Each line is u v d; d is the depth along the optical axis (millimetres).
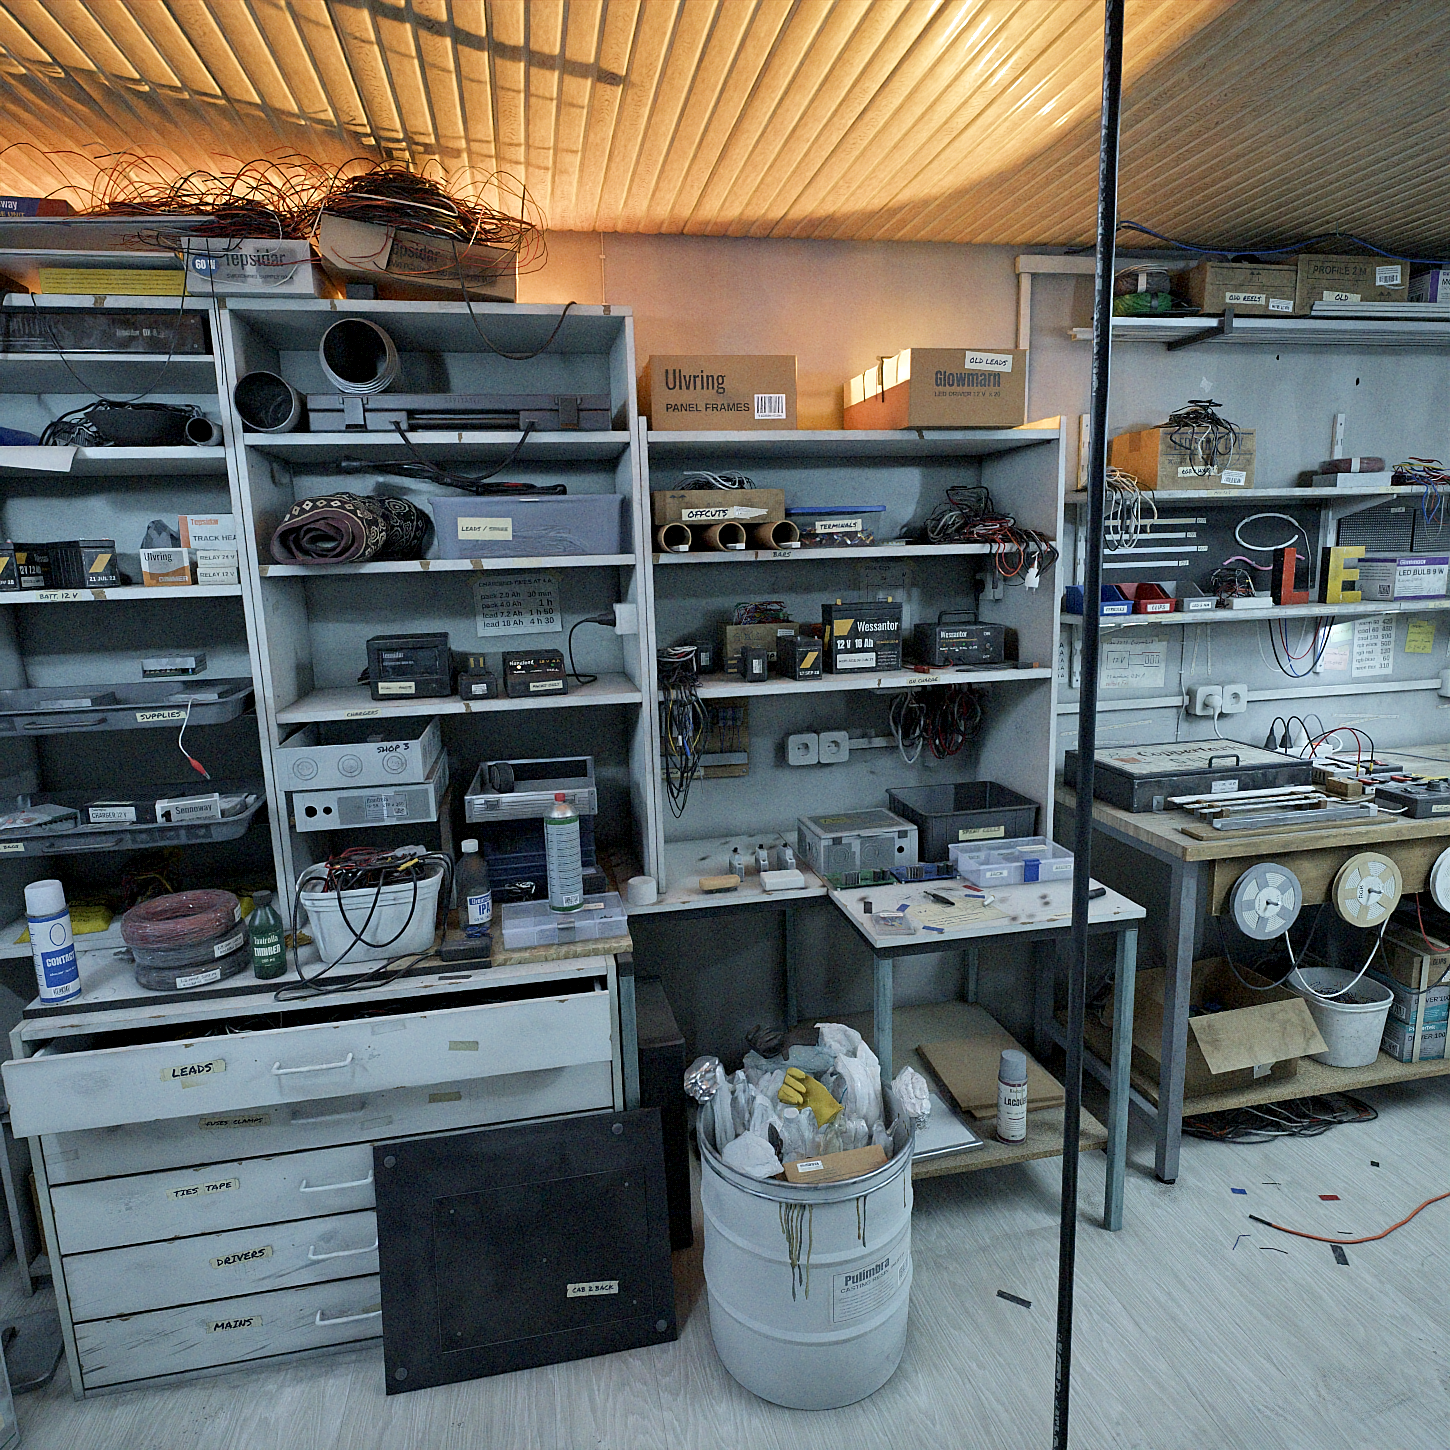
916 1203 2308
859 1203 1691
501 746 2484
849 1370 1750
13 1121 1641
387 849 1994
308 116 1676
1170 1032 2283
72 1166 1751
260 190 2015
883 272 2476
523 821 2171
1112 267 298
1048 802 2388
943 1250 2152
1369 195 2238
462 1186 1872
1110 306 300
